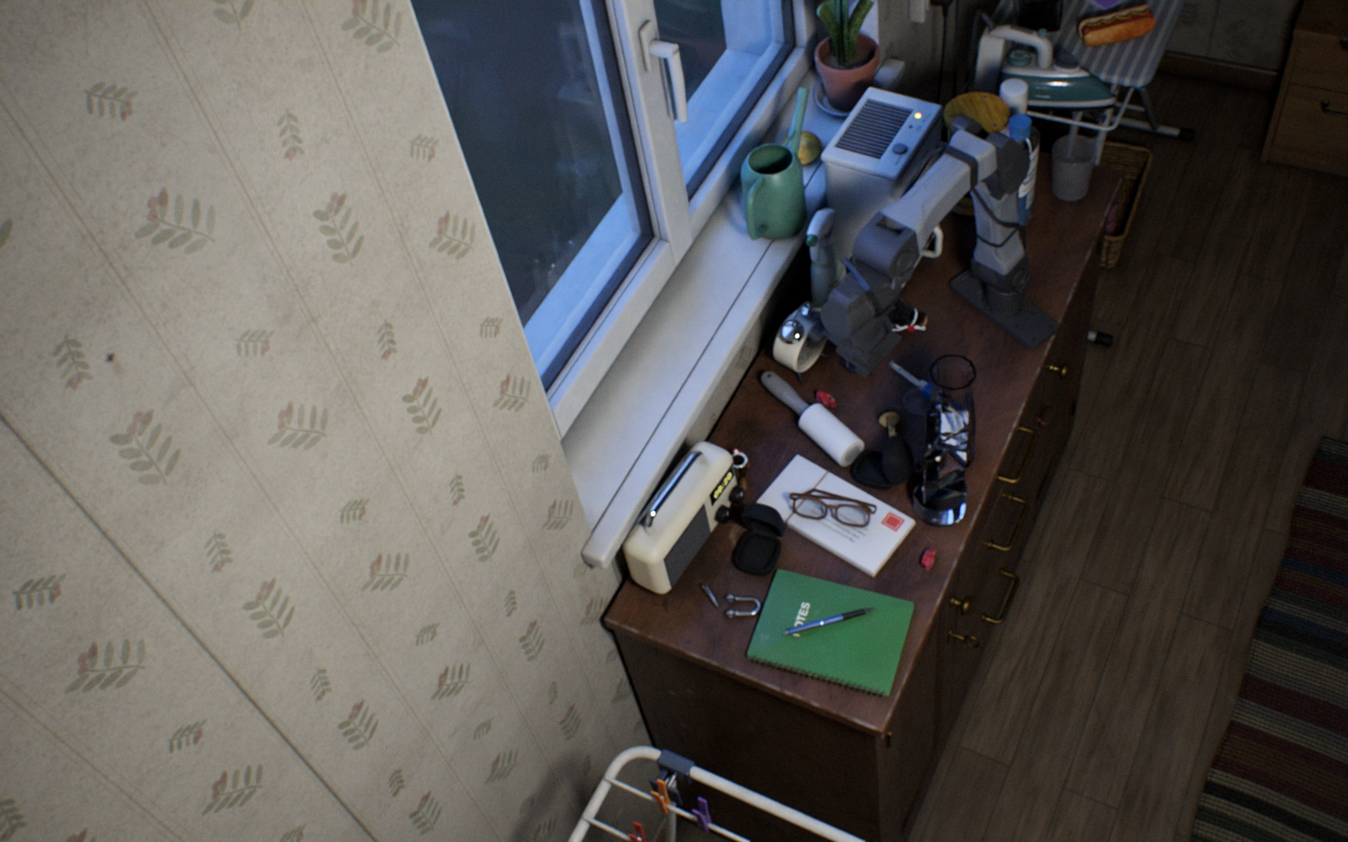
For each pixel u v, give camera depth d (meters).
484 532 1.598
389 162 1.230
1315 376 3.114
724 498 2.007
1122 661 2.732
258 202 1.091
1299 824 2.477
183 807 1.230
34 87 0.873
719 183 2.239
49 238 0.917
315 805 1.433
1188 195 3.534
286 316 1.163
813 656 1.876
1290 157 3.536
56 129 0.897
